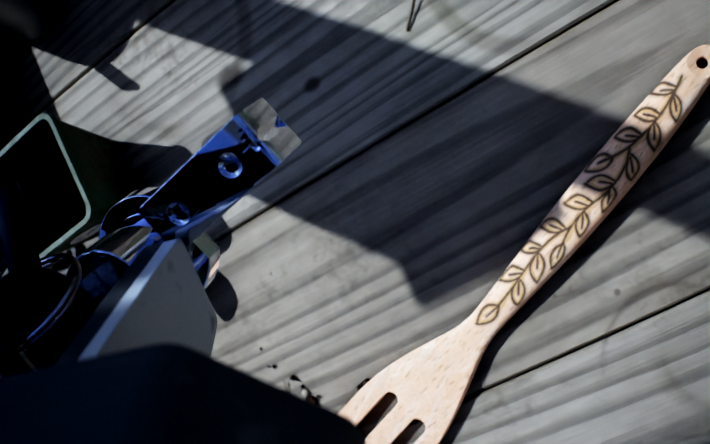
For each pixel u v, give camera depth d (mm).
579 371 385
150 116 480
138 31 478
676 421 367
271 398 76
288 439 72
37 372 77
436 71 402
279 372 457
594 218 363
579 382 386
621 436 379
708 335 358
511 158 390
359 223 428
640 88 361
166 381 70
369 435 426
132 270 129
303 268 444
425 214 412
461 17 394
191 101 466
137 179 488
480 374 407
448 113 401
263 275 456
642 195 365
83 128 503
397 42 409
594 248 377
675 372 366
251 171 136
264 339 459
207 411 70
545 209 385
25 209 135
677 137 356
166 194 140
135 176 488
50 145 465
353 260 431
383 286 425
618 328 376
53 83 512
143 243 149
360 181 425
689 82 338
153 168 482
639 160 351
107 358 75
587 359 383
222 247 466
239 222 459
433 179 408
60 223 486
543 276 378
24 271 128
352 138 425
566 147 378
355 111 423
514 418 401
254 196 453
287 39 436
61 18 504
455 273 408
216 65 456
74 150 438
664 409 369
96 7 491
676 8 350
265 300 457
